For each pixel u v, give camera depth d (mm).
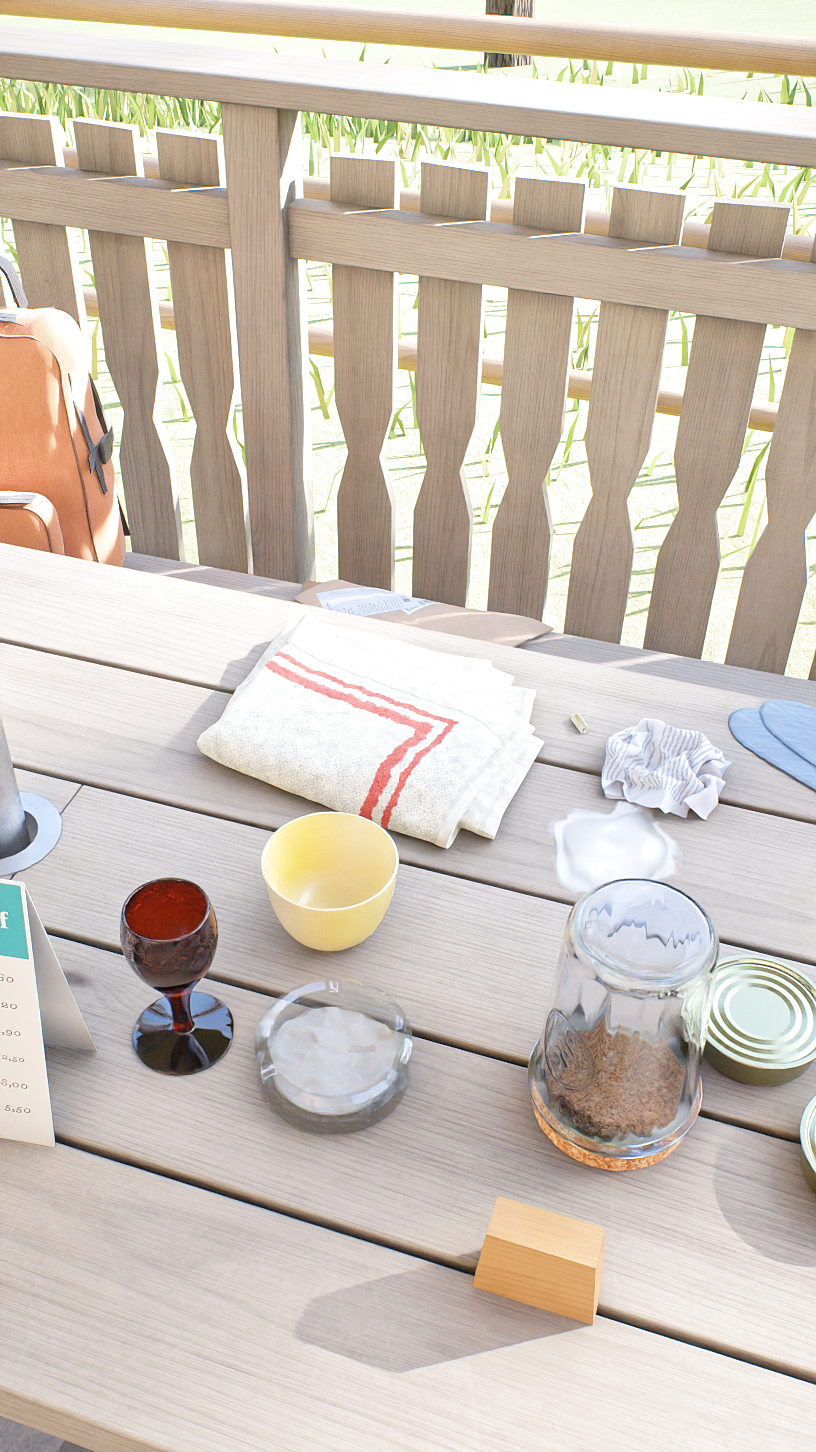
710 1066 874
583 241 1673
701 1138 833
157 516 2206
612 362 1791
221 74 1641
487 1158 820
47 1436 1404
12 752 1103
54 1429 722
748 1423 702
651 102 1564
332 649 1166
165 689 1170
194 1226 784
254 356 1891
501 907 978
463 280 1744
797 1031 863
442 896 986
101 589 1286
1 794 983
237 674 1187
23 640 1222
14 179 1862
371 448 1994
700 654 2033
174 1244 775
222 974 928
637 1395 713
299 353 1912
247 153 1710
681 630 2018
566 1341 734
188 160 1806
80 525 1703
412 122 1603
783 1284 761
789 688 1665
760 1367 728
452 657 1177
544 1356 728
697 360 1752
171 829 1036
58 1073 864
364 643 1183
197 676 1184
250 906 976
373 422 1965
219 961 936
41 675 1183
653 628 2032
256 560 2119
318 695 1114
